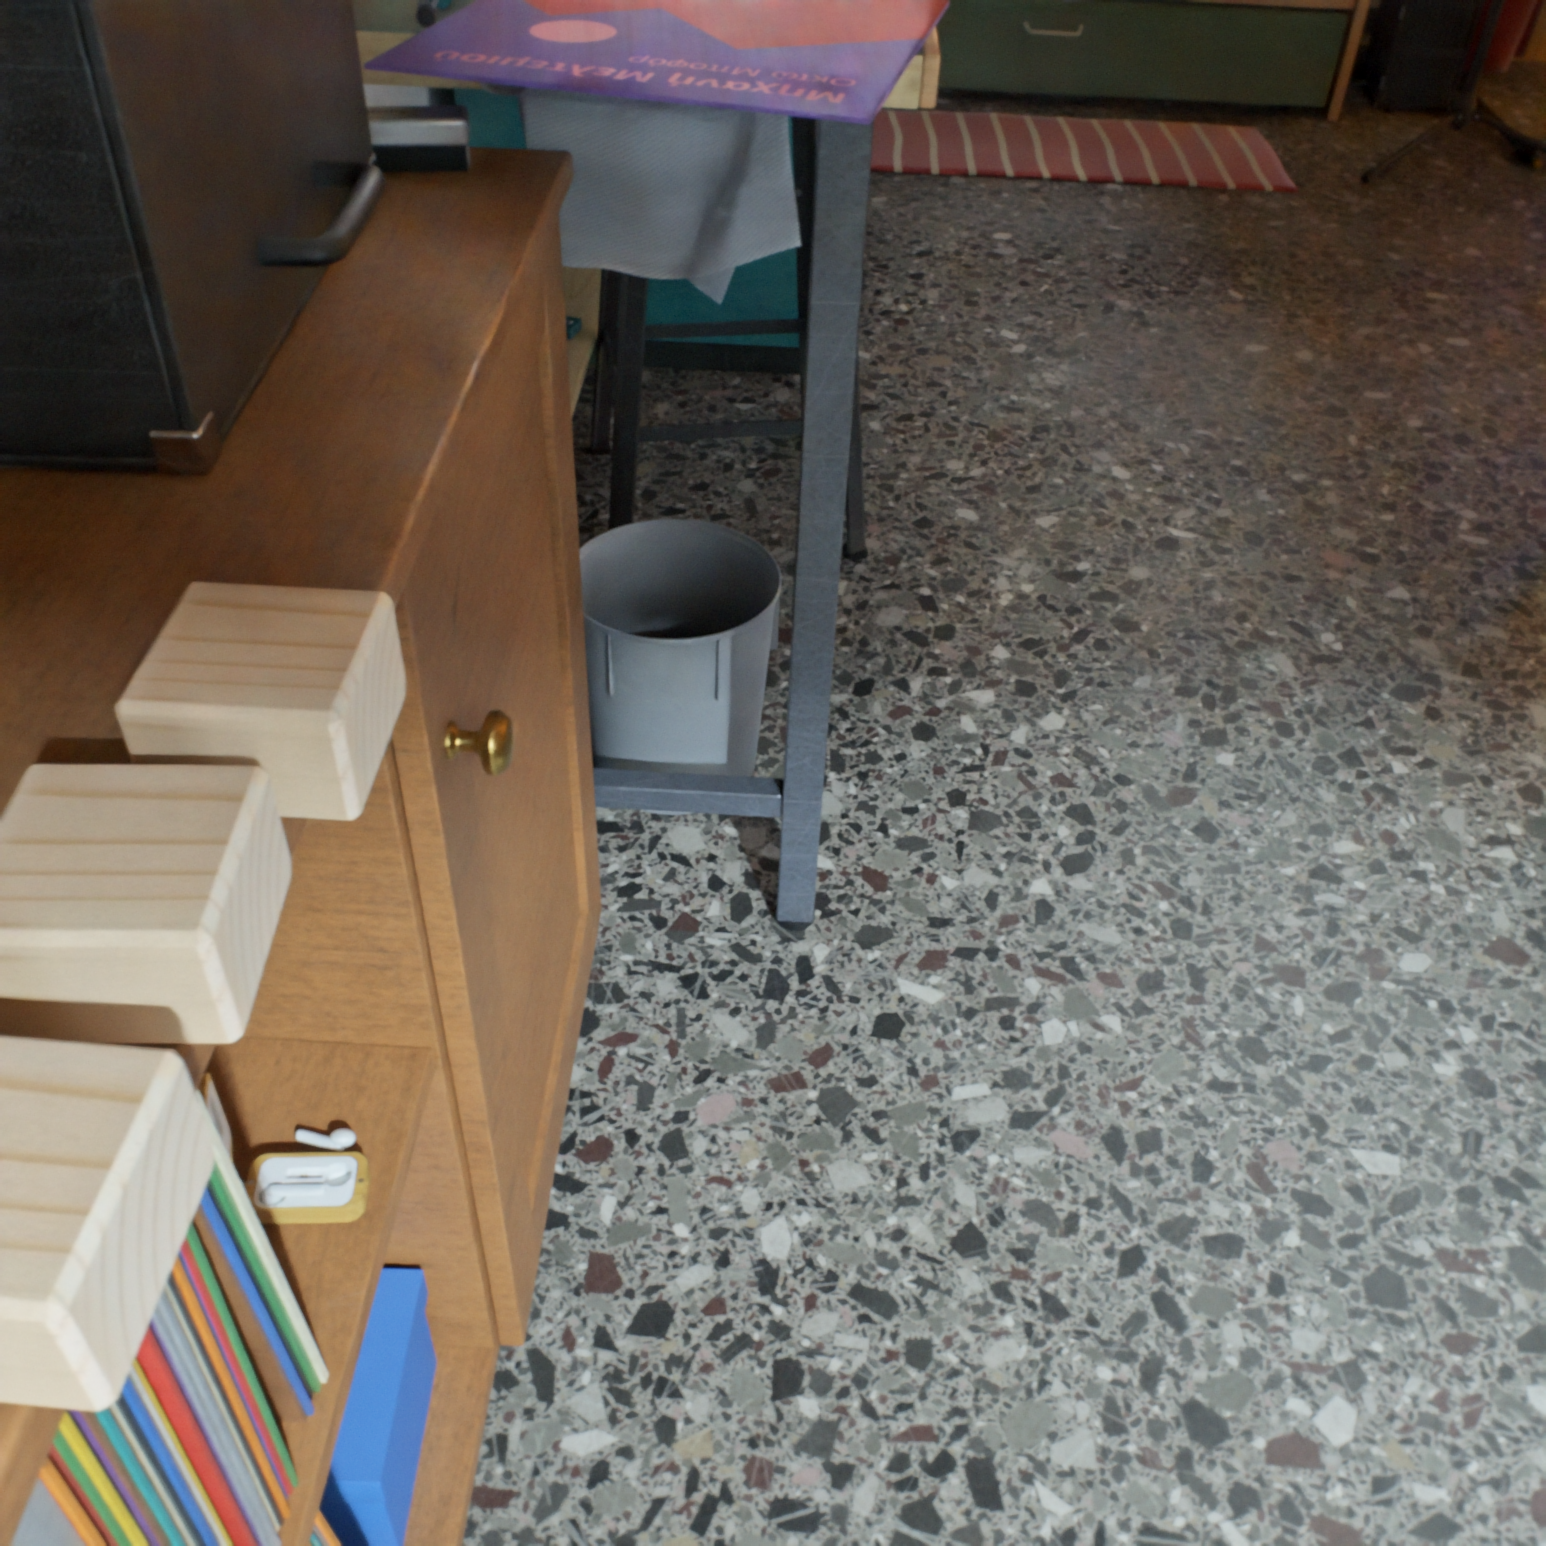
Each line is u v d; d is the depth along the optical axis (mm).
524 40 945
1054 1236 1326
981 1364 1233
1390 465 2417
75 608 563
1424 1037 1511
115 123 538
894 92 1000
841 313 1136
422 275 807
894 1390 1214
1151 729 1878
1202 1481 1164
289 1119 811
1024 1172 1376
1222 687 1949
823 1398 1207
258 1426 615
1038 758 1828
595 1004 1513
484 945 876
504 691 936
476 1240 995
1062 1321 1264
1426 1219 1350
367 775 476
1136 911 1635
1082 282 2945
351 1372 718
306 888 768
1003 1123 1417
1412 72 3802
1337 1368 1239
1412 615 2090
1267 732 1880
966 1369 1229
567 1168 1365
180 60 589
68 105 534
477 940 855
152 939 374
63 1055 344
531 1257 1119
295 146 737
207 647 465
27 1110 333
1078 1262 1307
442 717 739
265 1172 769
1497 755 1859
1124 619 2061
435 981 830
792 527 2217
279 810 467
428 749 716
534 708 1049
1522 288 2994
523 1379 1211
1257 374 2656
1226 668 1981
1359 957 1592
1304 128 3728
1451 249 3141
